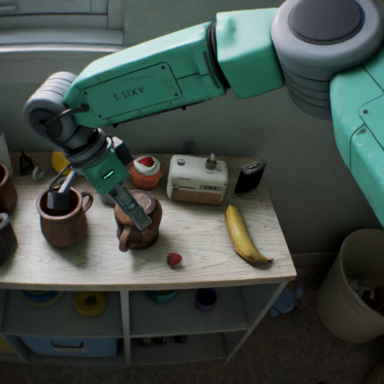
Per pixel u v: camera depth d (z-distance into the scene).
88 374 0.995
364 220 1.299
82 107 0.383
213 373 1.076
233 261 0.685
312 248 1.382
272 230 0.761
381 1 0.668
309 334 1.233
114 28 0.727
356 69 0.248
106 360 0.985
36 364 0.974
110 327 0.816
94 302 0.856
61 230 0.586
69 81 0.416
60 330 0.781
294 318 1.275
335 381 1.101
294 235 1.287
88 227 0.681
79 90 0.372
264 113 0.860
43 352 0.923
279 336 1.211
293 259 1.399
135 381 1.011
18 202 0.689
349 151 0.252
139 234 0.623
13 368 0.940
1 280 0.557
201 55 0.322
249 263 0.688
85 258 0.629
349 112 0.237
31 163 0.736
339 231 1.324
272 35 0.281
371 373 1.073
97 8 0.692
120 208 0.619
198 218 0.750
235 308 0.917
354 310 1.075
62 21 0.691
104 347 0.914
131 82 0.356
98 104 0.382
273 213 0.799
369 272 1.392
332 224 1.278
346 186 1.124
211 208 0.778
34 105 0.384
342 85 0.247
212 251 0.694
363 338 1.166
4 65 0.640
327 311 1.227
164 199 0.772
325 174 1.063
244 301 0.937
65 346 0.847
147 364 1.015
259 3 0.654
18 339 0.863
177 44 0.326
